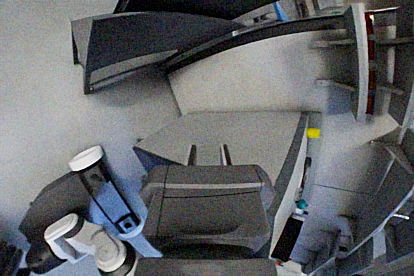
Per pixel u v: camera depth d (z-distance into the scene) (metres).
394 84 0.182
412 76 0.108
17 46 0.257
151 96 0.936
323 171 0.575
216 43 0.616
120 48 0.311
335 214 0.603
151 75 0.909
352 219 0.500
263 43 0.481
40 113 0.444
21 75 0.318
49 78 0.447
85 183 0.530
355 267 0.410
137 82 0.846
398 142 0.239
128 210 0.702
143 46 0.381
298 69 0.449
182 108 1.079
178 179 0.108
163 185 0.104
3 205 0.267
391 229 0.290
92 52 0.241
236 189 0.100
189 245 0.064
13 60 0.263
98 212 0.592
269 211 0.223
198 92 0.882
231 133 0.544
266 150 0.383
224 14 0.365
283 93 0.549
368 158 0.369
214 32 0.476
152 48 0.442
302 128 0.412
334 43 0.274
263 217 0.078
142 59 0.838
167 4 0.224
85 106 0.636
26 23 0.250
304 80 0.456
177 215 0.083
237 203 0.090
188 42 0.531
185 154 0.509
